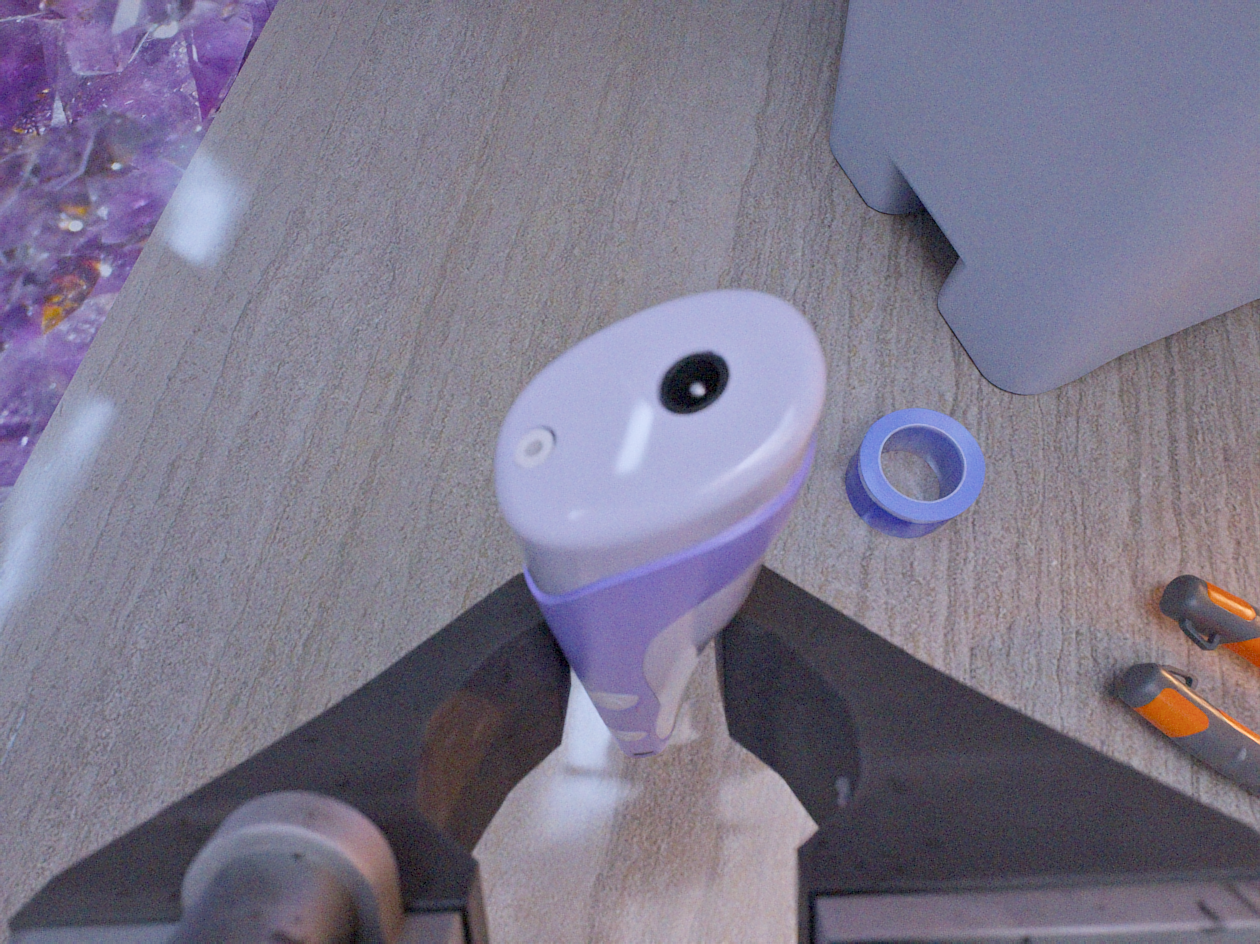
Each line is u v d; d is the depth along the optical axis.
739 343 0.073
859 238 0.383
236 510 0.354
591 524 0.072
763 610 0.112
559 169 0.416
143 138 0.453
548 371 0.084
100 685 0.328
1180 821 0.064
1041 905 0.057
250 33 0.481
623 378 0.078
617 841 0.288
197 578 0.343
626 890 0.282
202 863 0.054
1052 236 0.264
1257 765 0.258
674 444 0.071
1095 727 0.290
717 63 0.437
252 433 0.369
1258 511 0.315
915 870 0.060
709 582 0.082
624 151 0.417
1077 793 0.068
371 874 0.055
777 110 0.420
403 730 0.086
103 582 0.346
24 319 0.409
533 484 0.077
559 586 0.085
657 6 0.459
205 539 0.350
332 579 0.338
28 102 0.474
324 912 0.052
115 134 0.457
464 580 0.332
